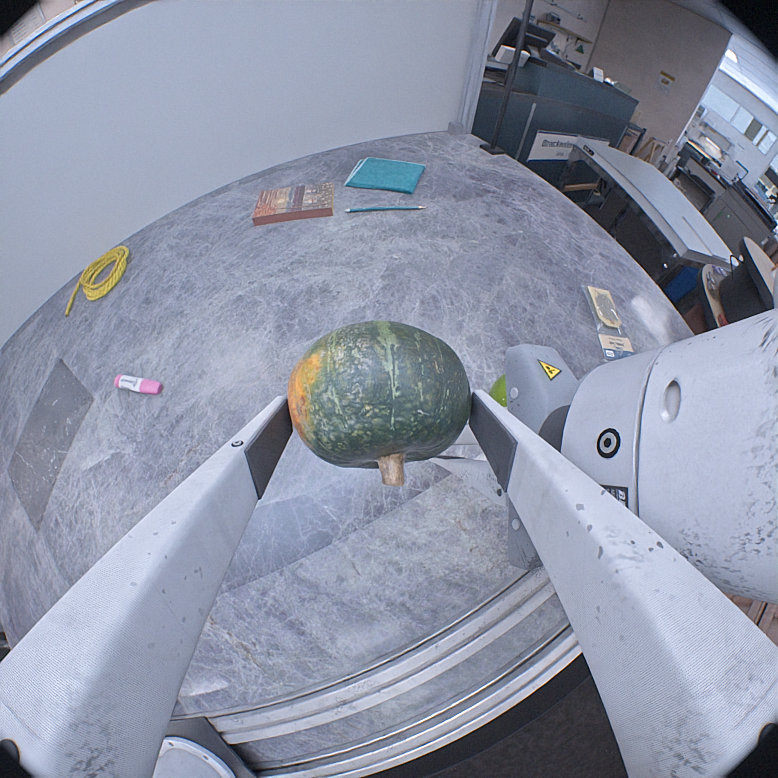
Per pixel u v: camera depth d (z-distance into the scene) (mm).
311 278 468
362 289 460
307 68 427
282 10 265
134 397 384
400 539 328
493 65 1863
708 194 1408
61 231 395
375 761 180
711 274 535
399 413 86
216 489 60
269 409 102
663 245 789
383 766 173
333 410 88
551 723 670
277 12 266
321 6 284
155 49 217
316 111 546
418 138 715
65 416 365
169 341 422
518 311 452
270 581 303
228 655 258
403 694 248
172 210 576
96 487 325
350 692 221
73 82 159
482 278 477
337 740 214
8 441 333
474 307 451
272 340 422
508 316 447
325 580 307
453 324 438
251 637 272
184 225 544
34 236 343
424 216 539
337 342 92
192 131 435
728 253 748
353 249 496
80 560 277
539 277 486
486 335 432
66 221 389
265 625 280
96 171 358
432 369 90
